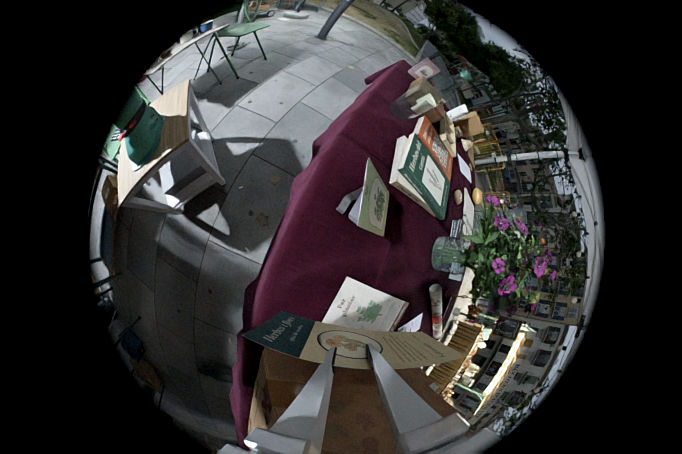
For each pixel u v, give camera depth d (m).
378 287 0.295
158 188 0.396
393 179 0.287
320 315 0.235
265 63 0.593
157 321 0.329
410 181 0.288
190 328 0.515
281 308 0.203
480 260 0.212
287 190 0.878
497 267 0.185
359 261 0.268
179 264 0.527
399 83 0.328
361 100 0.299
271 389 0.101
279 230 0.355
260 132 0.743
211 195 0.639
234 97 0.575
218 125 0.576
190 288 0.563
